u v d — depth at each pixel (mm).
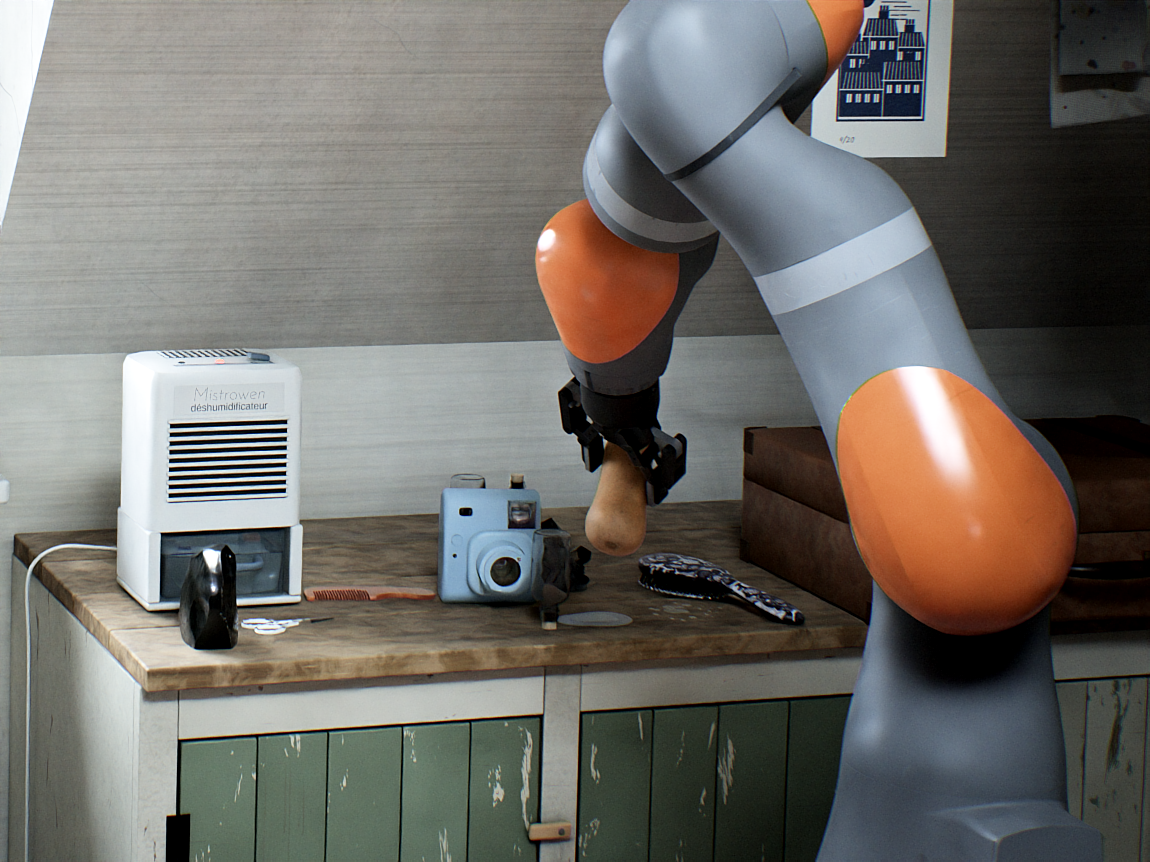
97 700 2869
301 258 3208
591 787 2863
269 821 2763
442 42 2977
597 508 2694
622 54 2155
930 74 2765
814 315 2147
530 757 2839
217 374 2885
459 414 3408
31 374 3244
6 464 3247
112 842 2816
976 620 2087
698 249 2530
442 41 2976
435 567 3125
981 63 3194
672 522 3383
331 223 3171
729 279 3412
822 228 2132
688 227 2335
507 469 3434
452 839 2823
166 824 2730
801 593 3043
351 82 2995
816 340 2149
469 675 2810
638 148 2302
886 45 2747
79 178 3022
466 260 3275
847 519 2957
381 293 3289
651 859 2892
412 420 3390
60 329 3215
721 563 3174
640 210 2327
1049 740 2161
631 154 2306
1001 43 3174
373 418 3375
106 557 3141
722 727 2900
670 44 2131
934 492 2072
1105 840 3051
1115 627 3002
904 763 2147
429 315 3342
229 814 2749
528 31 2992
